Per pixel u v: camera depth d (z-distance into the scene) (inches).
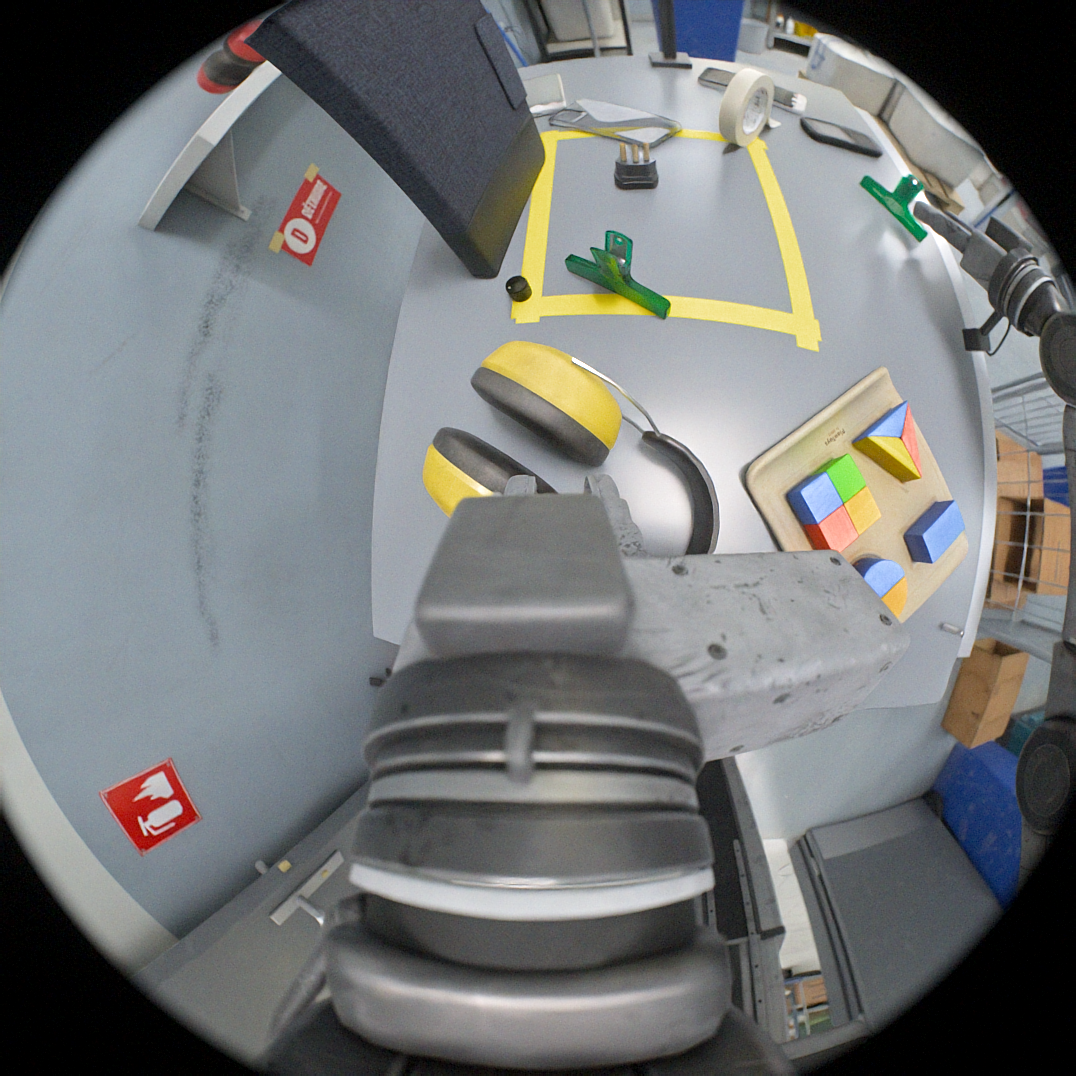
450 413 10.60
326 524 24.57
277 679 20.11
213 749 13.76
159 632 11.33
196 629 13.86
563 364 6.56
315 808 22.08
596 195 8.35
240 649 17.08
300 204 12.89
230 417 14.79
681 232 7.83
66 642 5.54
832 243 6.16
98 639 7.47
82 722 5.45
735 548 8.67
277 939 8.01
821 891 24.30
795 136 5.04
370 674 31.29
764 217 6.81
